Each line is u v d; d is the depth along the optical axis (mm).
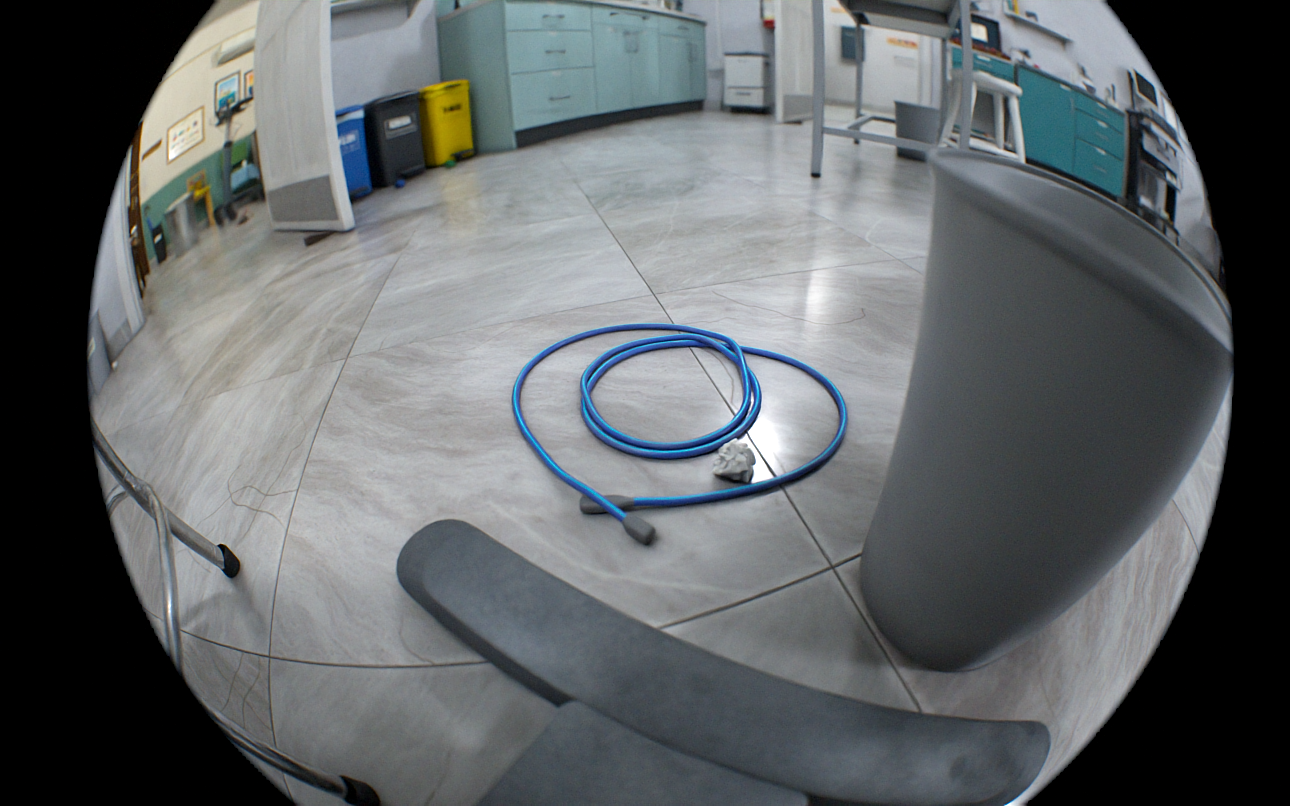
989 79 1010
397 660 236
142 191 1956
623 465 397
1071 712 129
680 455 397
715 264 743
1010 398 129
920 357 198
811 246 806
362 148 1567
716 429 429
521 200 1187
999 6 1921
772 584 294
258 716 144
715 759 159
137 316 861
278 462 389
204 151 2822
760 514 346
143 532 234
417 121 1764
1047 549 126
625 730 174
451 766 176
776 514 345
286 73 967
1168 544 193
